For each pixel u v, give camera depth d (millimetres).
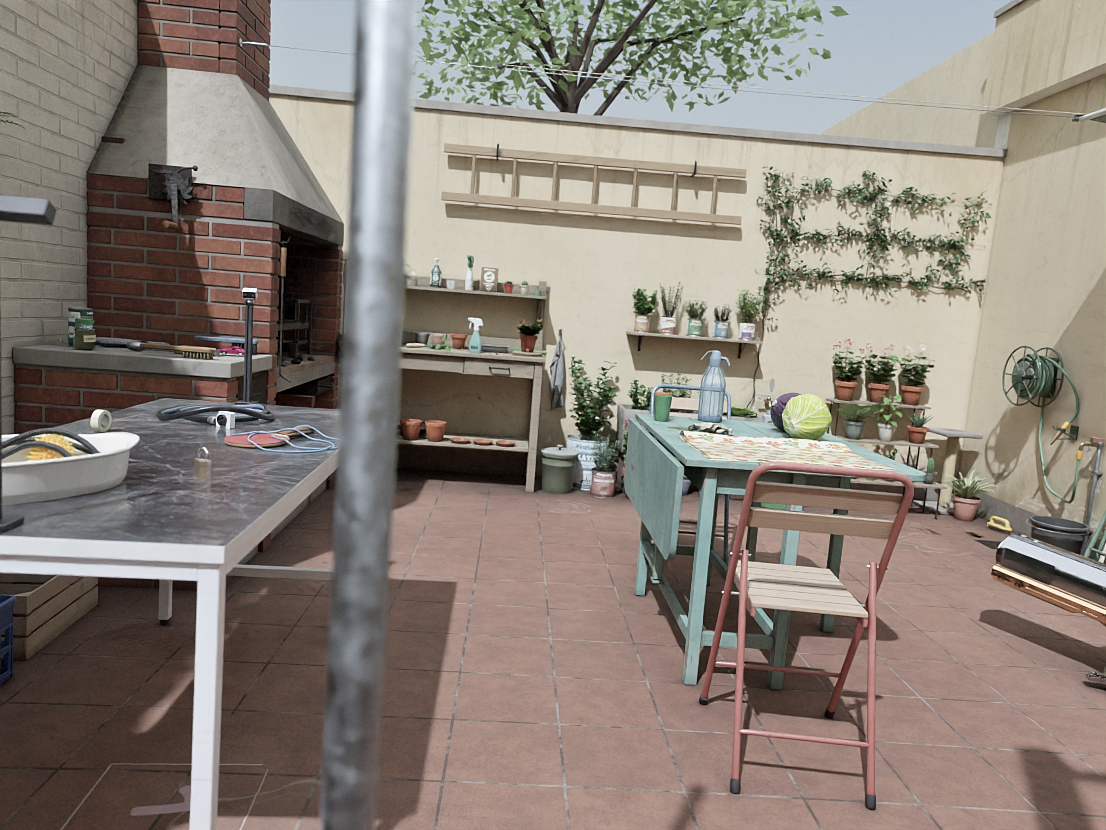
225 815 1828
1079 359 4695
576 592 3421
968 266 5651
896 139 7202
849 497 2037
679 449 2687
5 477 1349
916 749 2350
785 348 5666
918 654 3049
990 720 2570
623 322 5591
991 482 5441
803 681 2735
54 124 3157
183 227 3440
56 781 1913
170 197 3376
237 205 3437
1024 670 2986
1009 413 5300
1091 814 2107
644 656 2831
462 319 5538
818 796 2075
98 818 1793
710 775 2127
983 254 5645
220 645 1278
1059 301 4901
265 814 1840
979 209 5603
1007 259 5444
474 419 5631
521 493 5166
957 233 5618
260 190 3433
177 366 3011
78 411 3027
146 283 3463
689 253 5551
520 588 3417
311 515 4297
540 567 3714
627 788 2041
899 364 5650
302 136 5339
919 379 5602
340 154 5364
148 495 1491
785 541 2597
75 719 2178
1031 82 5136
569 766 2117
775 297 5617
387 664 2621
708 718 2428
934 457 5817
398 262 574
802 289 5618
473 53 6379
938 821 2014
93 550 1221
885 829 1963
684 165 5406
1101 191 4626
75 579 2756
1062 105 5019
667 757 2196
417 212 5433
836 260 5603
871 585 2137
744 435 3149
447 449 5649
